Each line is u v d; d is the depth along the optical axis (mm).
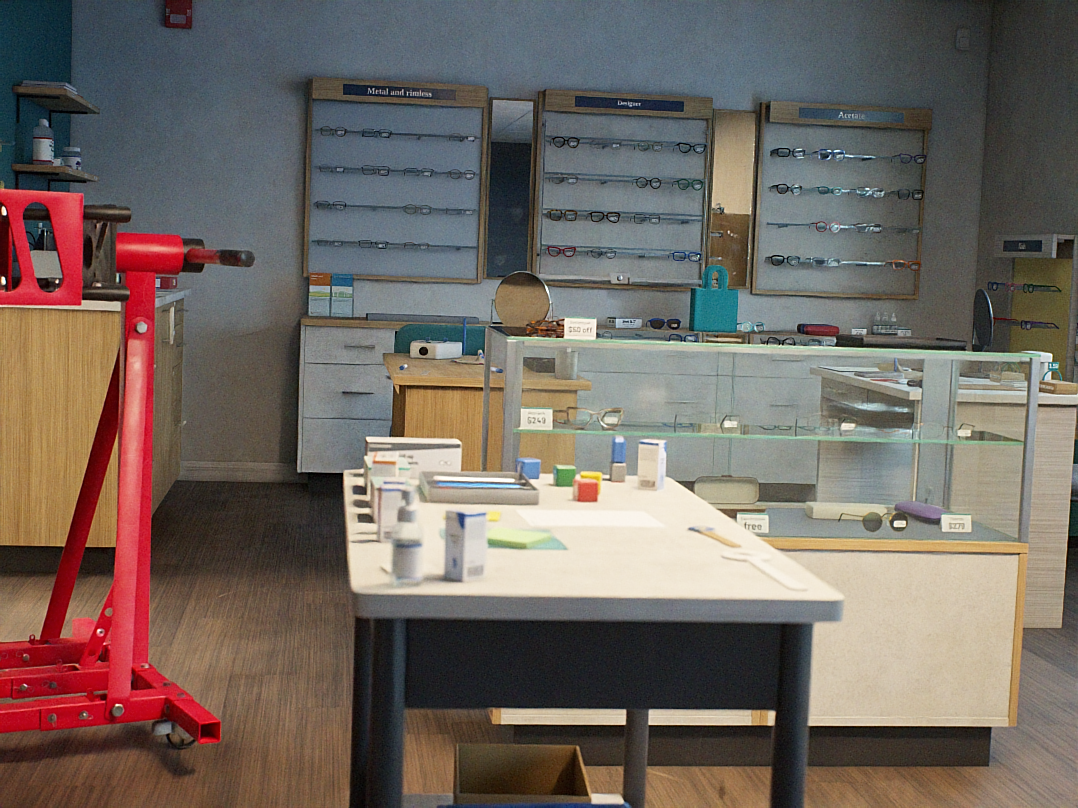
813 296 8248
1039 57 7661
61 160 6686
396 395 6086
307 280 7942
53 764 3602
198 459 7958
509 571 1951
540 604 1827
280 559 6049
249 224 7885
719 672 1897
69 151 7736
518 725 3710
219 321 7910
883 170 8207
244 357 7940
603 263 8082
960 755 3843
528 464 2748
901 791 3647
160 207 7828
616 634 1878
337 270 7931
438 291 8022
